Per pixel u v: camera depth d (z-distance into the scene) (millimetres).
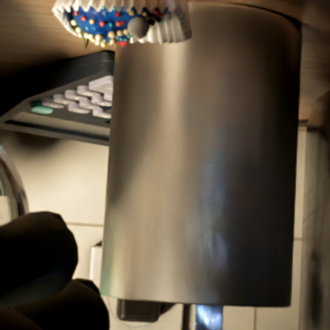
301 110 698
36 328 90
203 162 418
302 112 706
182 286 411
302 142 790
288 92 445
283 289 436
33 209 741
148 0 328
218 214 416
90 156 755
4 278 151
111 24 343
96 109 616
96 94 575
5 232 153
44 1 448
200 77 424
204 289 411
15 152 744
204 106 422
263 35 434
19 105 614
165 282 413
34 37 521
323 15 443
